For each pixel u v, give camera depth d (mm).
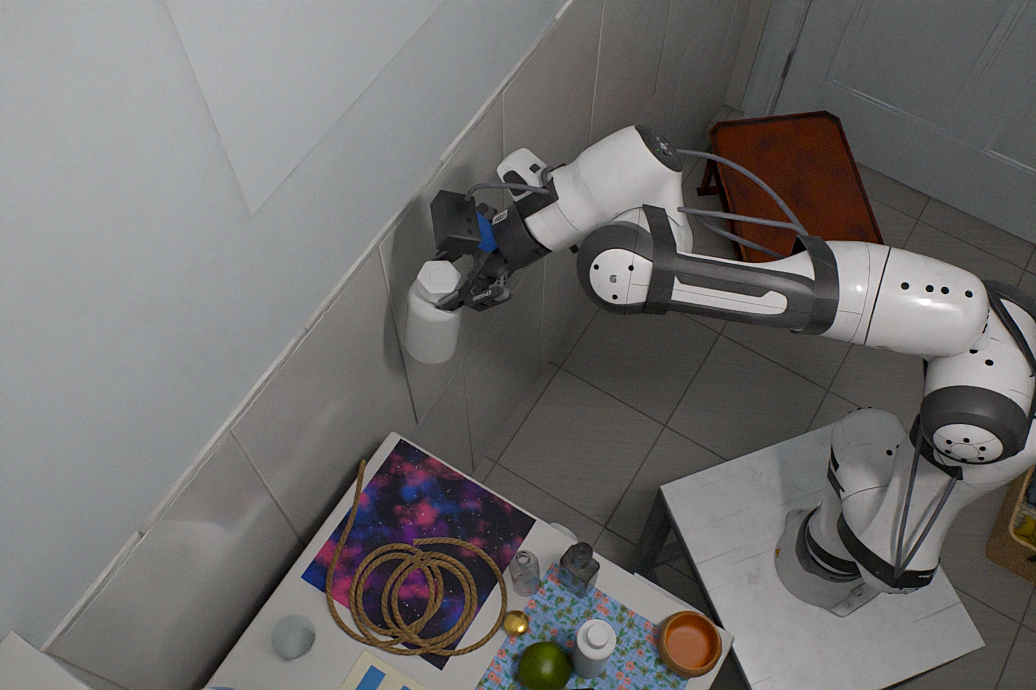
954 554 2365
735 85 2889
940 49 2434
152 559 1189
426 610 1450
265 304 1141
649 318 2648
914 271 1047
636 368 2582
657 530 1875
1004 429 1037
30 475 912
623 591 1473
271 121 975
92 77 744
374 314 1422
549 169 1198
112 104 775
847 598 1654
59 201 776
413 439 1879
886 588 1331
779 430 2505
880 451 1368
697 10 2181
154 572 1210
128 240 872
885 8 2429
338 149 1116
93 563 1086
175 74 822
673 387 2558
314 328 1272
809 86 2748
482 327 1918
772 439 2494
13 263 765
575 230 1177
